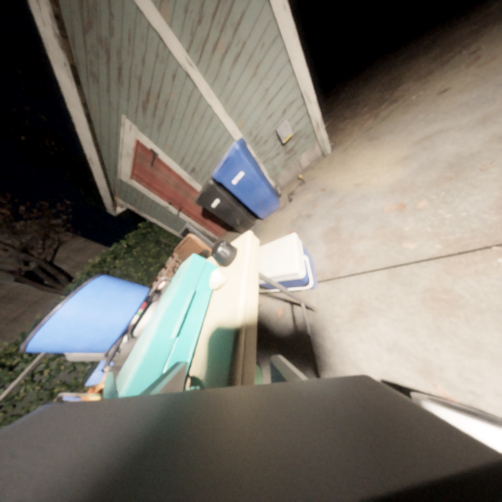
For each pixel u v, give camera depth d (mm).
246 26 964
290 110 1295
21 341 1465
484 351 351
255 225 1961
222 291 260
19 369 1297
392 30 2375
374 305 556
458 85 834
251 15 929
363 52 2992
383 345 480
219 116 1359
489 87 697
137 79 1218
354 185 1001
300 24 4104
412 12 2152
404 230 624
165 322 187
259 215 1793
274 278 728
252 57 1071
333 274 749
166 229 2966
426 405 297
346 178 1107
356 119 1531
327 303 690
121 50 1099
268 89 1202
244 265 256
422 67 1187
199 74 1150
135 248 2524
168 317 193
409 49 1542
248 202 1619
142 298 278
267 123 1390
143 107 1371
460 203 538
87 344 213
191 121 1433
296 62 1056
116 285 262
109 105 1385
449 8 1413
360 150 1176
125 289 267
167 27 983
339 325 604
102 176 1871
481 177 535
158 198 2286
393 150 920
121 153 1725
